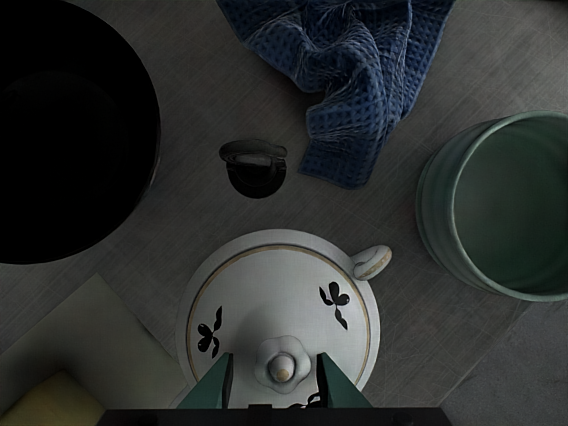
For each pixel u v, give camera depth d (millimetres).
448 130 334
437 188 270
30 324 318
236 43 327
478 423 1246
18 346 317
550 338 1259
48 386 286
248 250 235
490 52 336
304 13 326
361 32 295
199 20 326
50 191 302
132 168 300
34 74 293
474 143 255
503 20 337
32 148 302
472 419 1246
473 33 336
